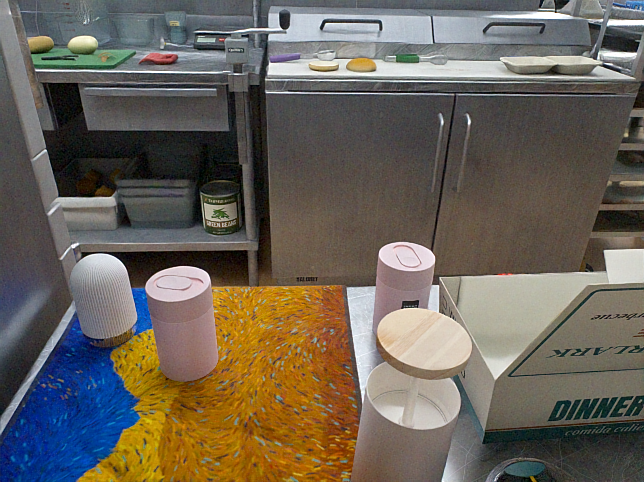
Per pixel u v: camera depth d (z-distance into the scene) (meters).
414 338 0.270
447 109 1.617
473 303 0.461
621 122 1.678
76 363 0.448
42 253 0.506
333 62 1.651
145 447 0.373
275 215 1.767
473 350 0.377
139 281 2.145
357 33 1.820
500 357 0.463
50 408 0.403
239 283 2.150
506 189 1.775
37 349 0.494
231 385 0.429
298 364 0.453
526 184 1.771
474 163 1.718
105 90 1.604
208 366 0.436
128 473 0.354
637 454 0.379
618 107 1.651
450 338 0.272
